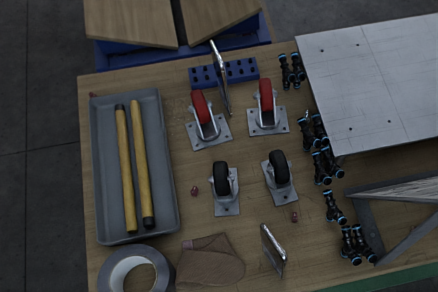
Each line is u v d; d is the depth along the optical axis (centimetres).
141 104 73.5
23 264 143.0
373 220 65.5
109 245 61.8
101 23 139.5
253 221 65.4
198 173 68.6
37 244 146.0
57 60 179.4
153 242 63.7
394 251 53.6
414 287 142.9
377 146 65.3
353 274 62.3
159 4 155.5
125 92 71.3
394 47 73.7
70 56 180.5
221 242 62.6
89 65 178.7
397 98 69.2
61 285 140.4
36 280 140.9
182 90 75.4
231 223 65.2
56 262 143.5
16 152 160.7
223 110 73.8
